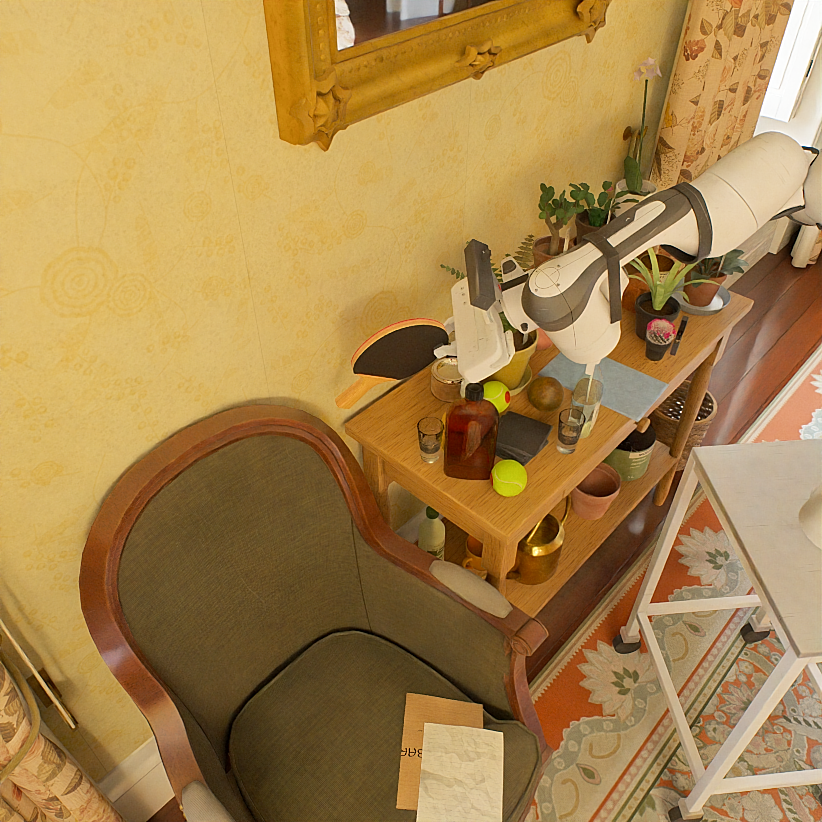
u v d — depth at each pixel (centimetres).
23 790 110.8
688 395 202.4
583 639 197.7
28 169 83.0
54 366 97.1
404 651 150.8
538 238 164.6
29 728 104.5
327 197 119.3
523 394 156.4
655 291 166.4
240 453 122.9
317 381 140.0
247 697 145.6
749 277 329.9
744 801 167.8
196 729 121.9
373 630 155.9
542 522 188.4
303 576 142.7
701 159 185.5
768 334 298.7
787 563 124.5
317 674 145.5
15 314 89.8
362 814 125.3
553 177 169.3
